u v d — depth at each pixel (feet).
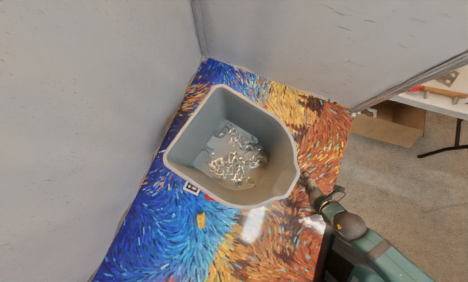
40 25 0.844
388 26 1.498
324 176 2.453
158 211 2.296
